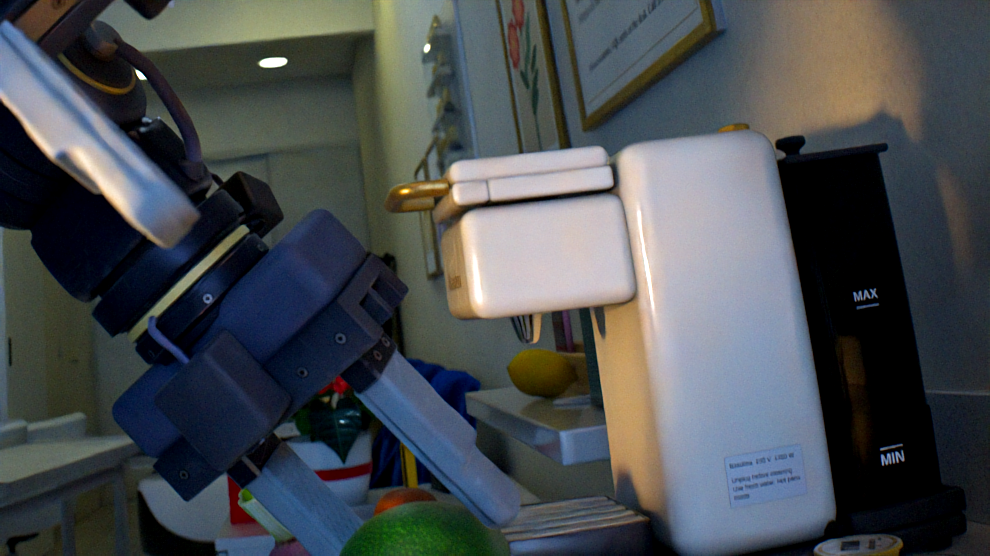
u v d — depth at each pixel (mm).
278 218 464
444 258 723
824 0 792
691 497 561
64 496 1625
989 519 567
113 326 363
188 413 341
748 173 620
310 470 389
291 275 344
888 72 705
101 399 7079
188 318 353
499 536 356
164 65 7059
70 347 6529
